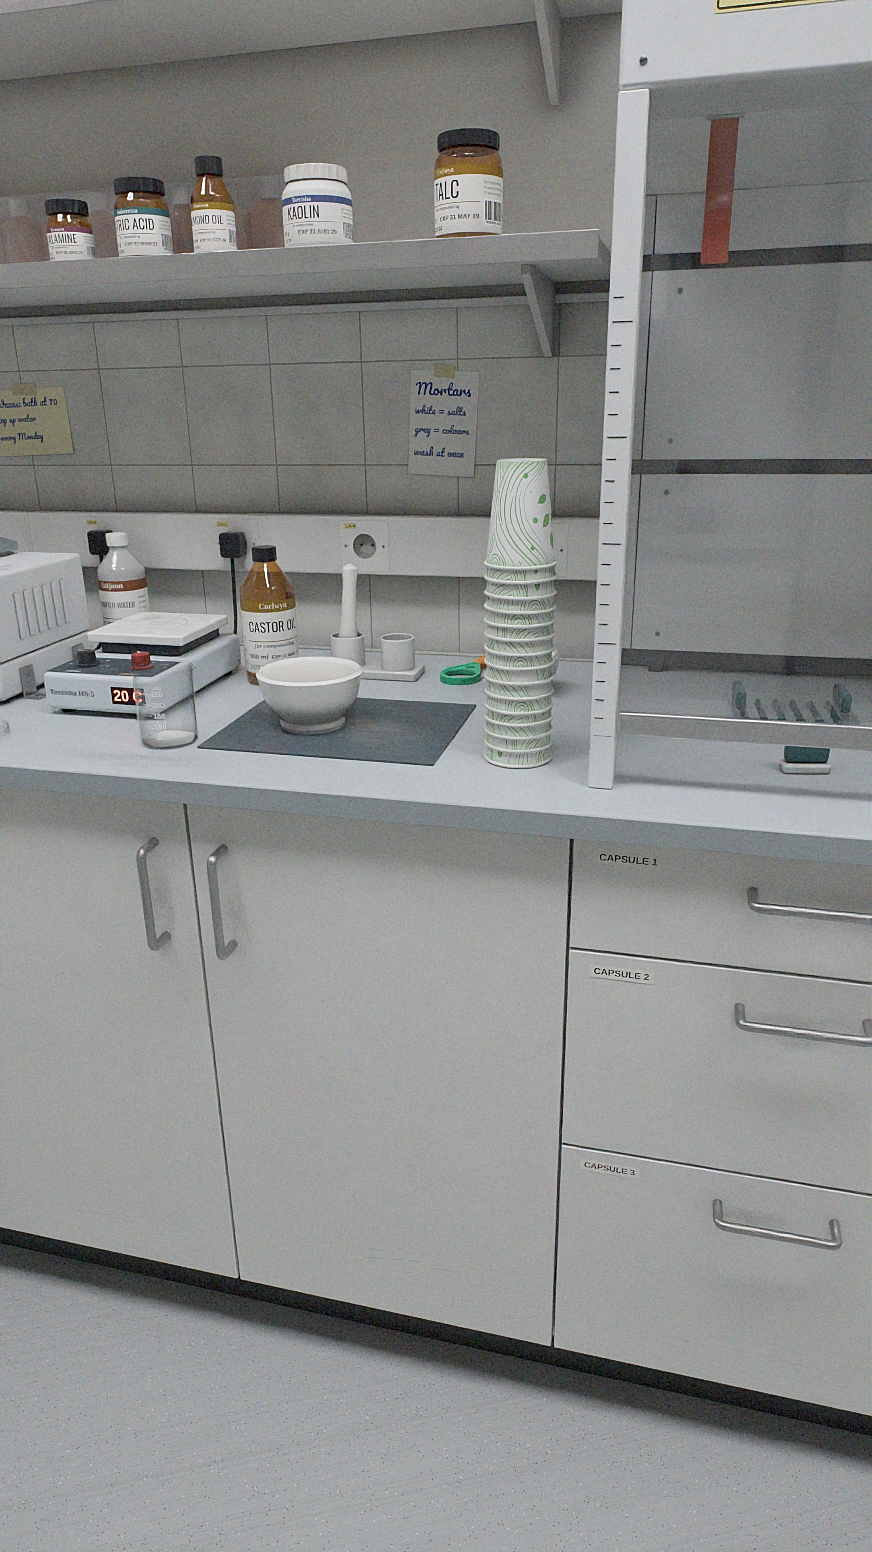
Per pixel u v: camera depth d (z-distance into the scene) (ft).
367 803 3.473
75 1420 4.405
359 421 5.004
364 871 3.658
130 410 5.292
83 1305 4.965
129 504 5.486
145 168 4.866
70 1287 5.067
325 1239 4.382
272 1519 4.001
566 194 4.444
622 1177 3.849
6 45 4.406
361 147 4.589
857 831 3.111
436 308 4.724
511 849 3.472
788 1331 3.906
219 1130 4.313
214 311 4.986
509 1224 4.079
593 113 4.310
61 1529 3.979
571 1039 3.686
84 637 5.107
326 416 5.037
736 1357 4.020
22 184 5.047
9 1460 4.243
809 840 3.115
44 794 3.912
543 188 4.459
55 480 5.549
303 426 5.085
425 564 5.045
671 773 3.611
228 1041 4.120
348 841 3.631
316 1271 4.468
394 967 3.775
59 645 4.908
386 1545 3.903
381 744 3.939
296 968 3.896
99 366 5.251
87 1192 4.675
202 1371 4.616
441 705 4.421
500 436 4.855
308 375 4.988
